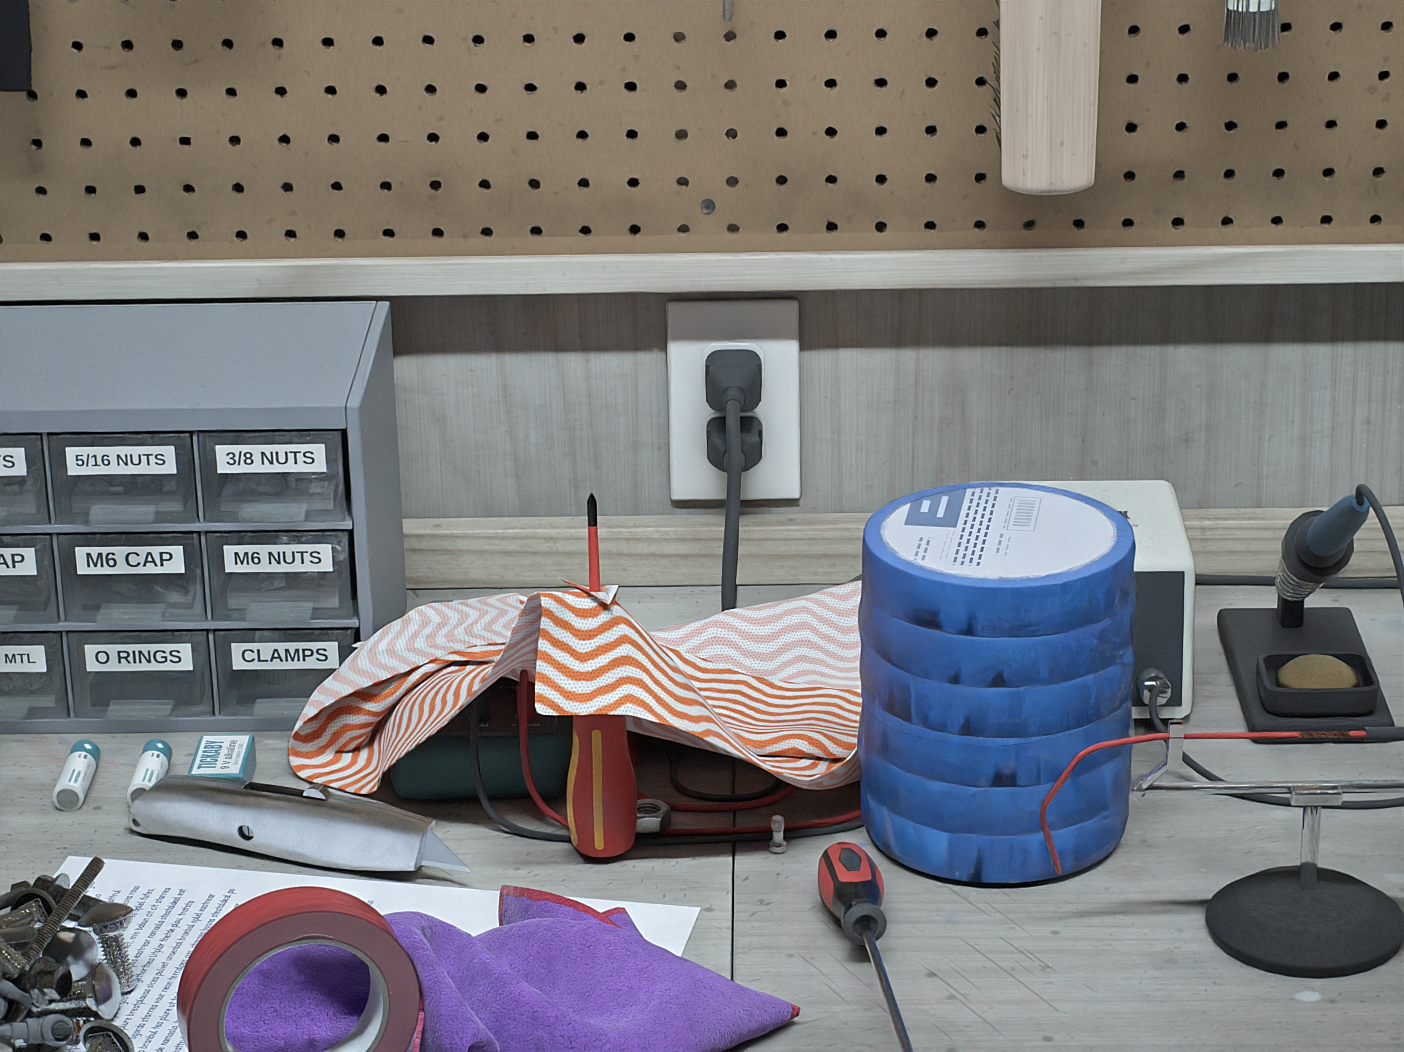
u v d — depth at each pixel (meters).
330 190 1.791
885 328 1.842
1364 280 1.797
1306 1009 1.462
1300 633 1.780
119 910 1.480
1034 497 1.594
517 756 1.637
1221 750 1.686
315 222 1.798
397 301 1.839
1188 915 1.537
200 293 1.807
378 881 1.578
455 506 1.884
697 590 1.874
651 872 1.583
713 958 1.510
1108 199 1.788
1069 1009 1.465
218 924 1.370
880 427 1.863
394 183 1.789
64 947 1.491
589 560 1.543
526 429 1.866
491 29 1.757
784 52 1.760
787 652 1.766
